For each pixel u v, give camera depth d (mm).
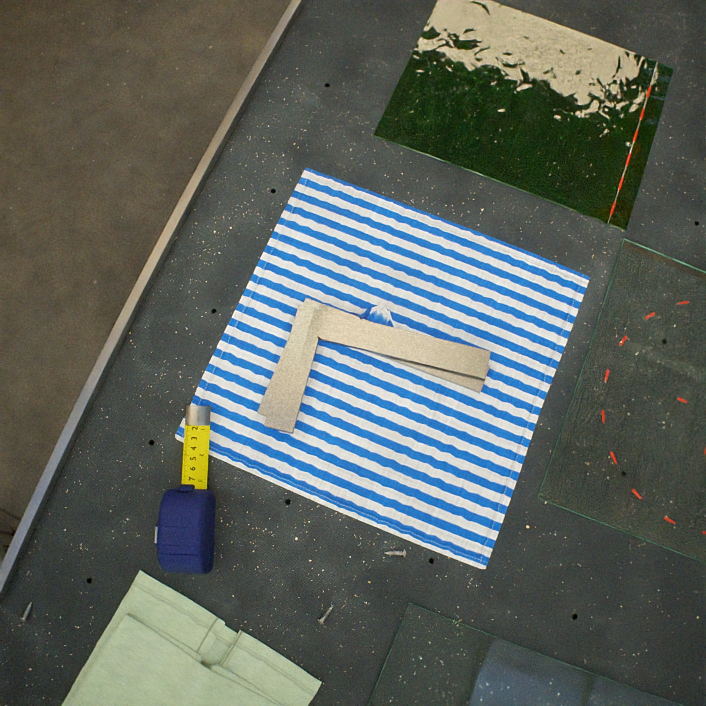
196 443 765
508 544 749
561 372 795
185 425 768
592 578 739
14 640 720
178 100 1856
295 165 859
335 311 805
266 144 866
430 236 835
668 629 725
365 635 725
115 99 1859
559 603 733
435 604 733
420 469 767
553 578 740
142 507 757
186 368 796
